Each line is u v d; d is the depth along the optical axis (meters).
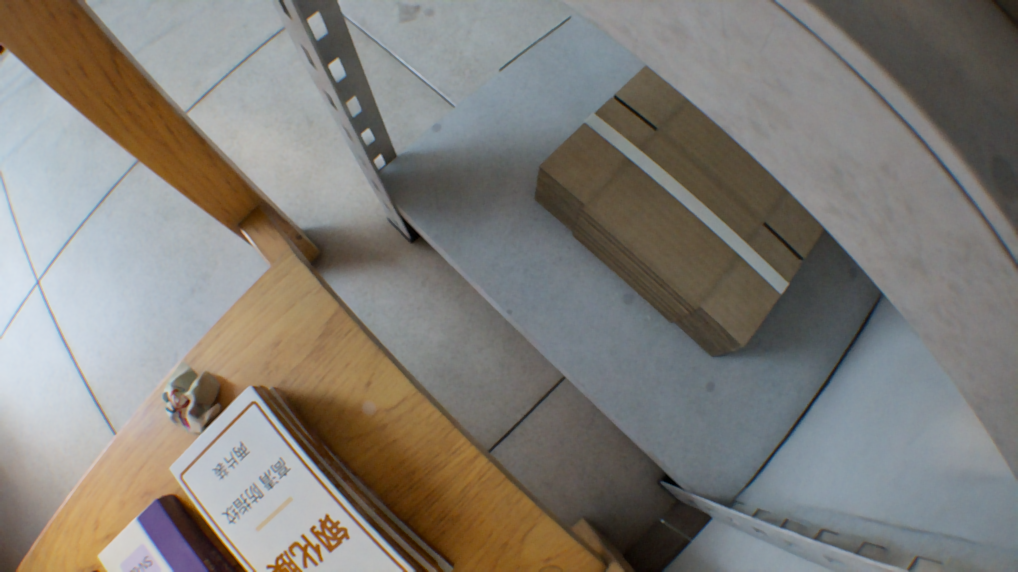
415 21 0.687
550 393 0.573
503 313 0.489
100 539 0.349
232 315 0.401
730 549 0.372
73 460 0.535
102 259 0.603
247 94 0.660
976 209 0.054
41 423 0.544
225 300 0.592
